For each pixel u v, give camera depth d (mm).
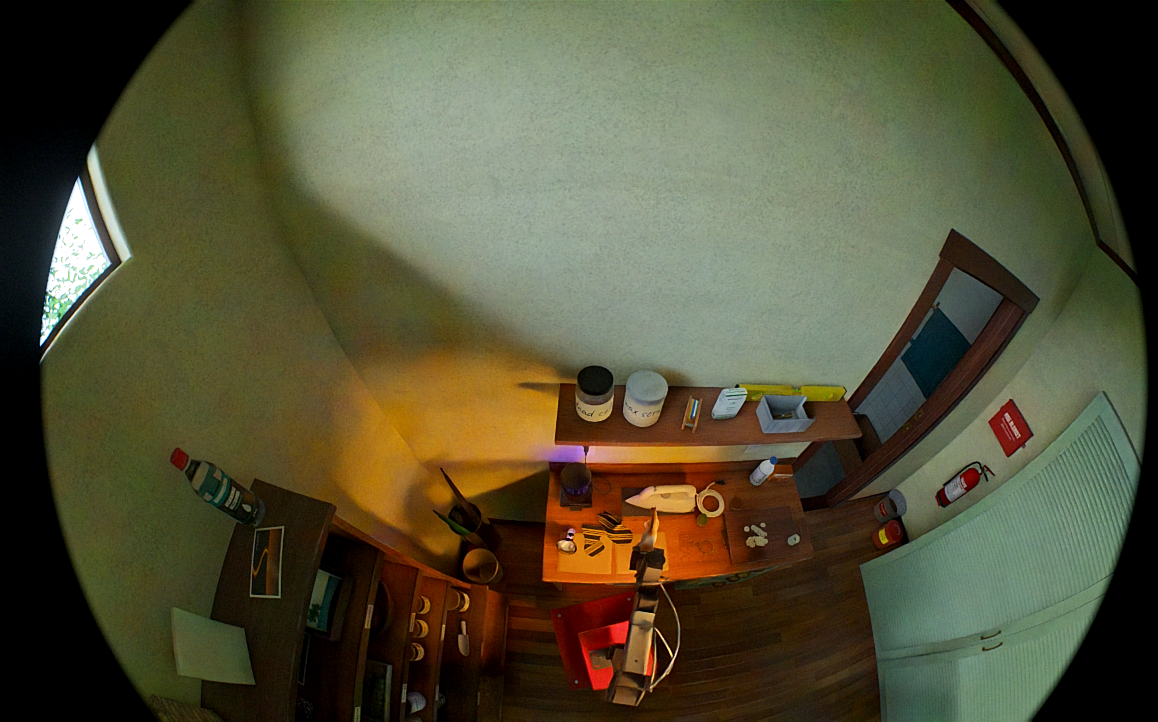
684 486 1143
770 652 1367
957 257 488
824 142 409
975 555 727
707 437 819
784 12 234
